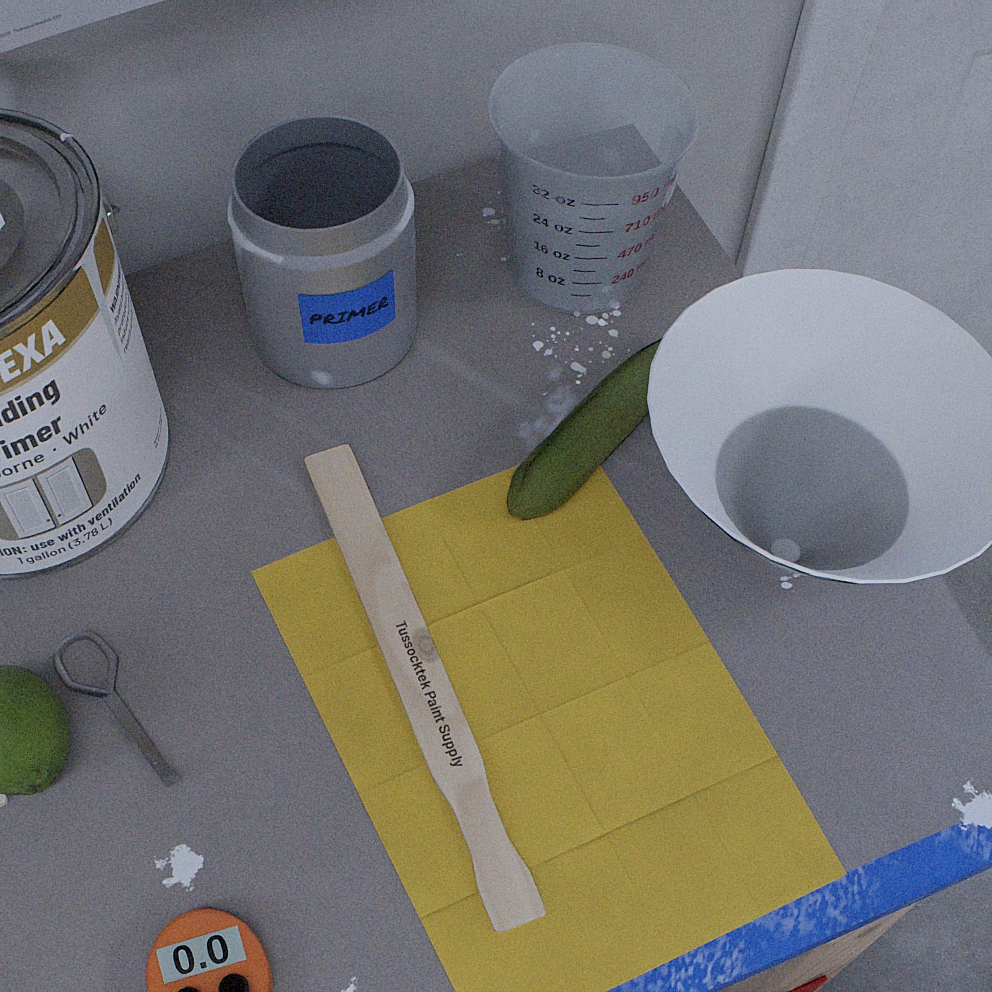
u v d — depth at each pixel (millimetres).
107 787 675
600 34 781
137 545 717
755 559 721
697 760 684
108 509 691
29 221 561
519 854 668
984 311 1299
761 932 658
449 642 701
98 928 654
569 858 667
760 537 542
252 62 704
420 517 724
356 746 683
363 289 671
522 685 695
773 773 683
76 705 688
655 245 788
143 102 699
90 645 699
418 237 786
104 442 648
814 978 1020
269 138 655
